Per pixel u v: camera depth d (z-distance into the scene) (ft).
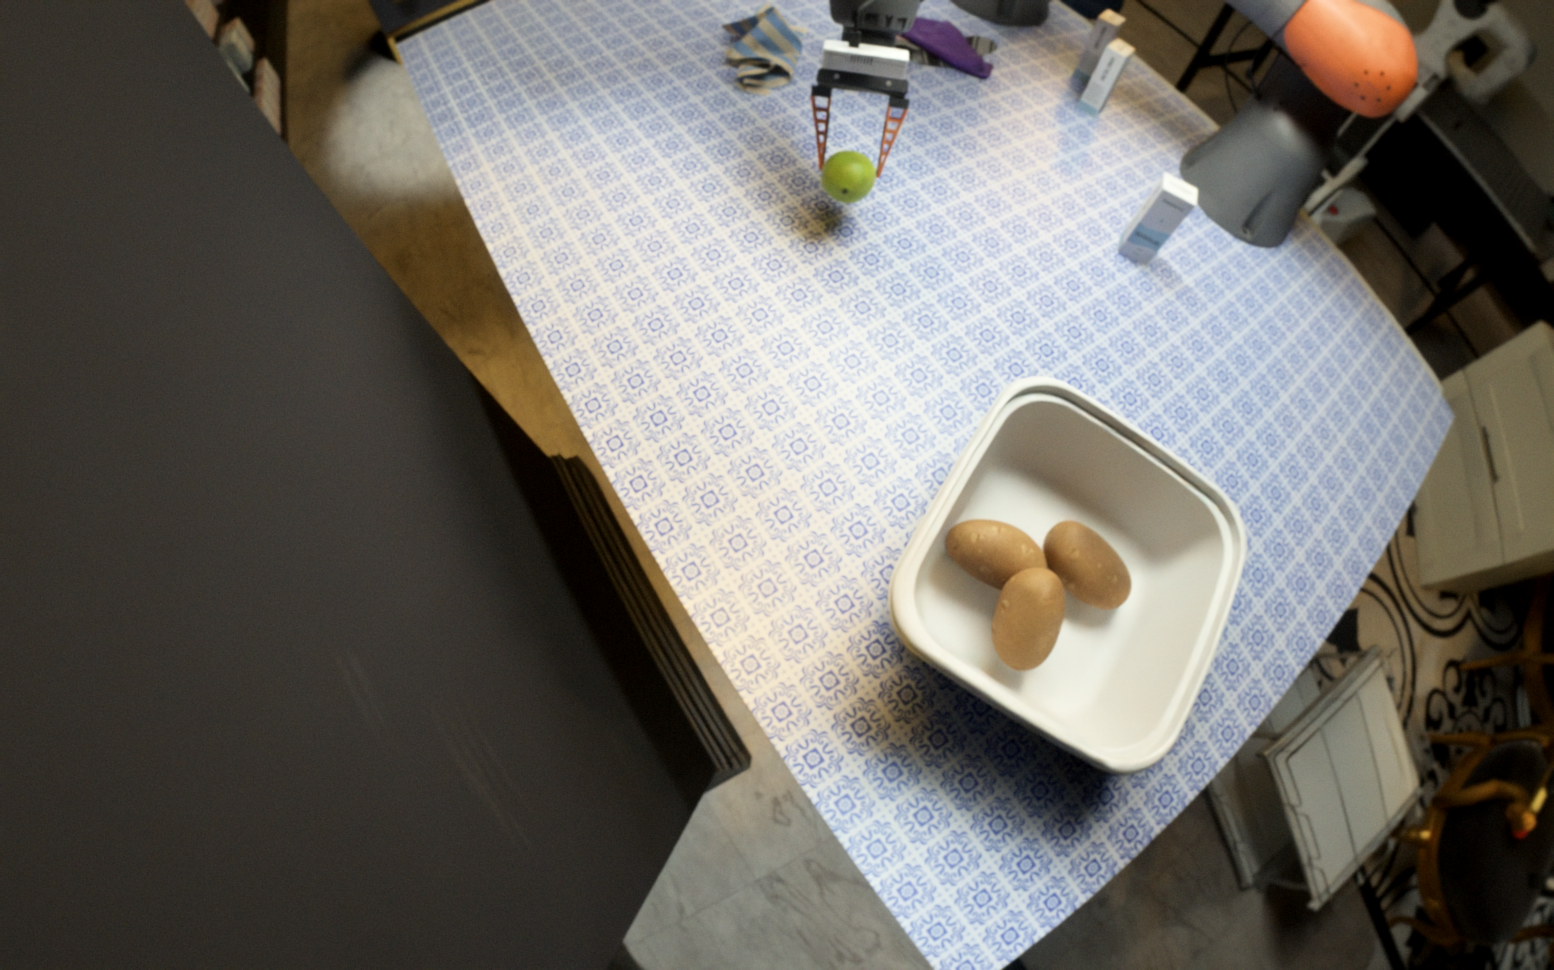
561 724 1.592
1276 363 2.457
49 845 0.215
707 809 4.369
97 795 0.284
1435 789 4.277
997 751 1.868
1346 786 3.477
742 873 4.202
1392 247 7.081
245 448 0.779
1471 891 2.642
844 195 2.249
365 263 1.876
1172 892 4.119
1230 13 6.118
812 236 2.546
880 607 2.026
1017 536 1.880
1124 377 2.373
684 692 3.855
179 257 0.729
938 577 2.056
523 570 2.106
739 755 4.024
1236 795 4.305
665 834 1.838
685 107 2.834
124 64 0.605
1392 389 2.468
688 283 2.439
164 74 0.750
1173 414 2.325
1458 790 3.124
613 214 2.564
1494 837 2.694
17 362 0.344
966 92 2.974
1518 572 4.043
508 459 2.836
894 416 2.266
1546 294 6.212
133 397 0.539
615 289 2.421
